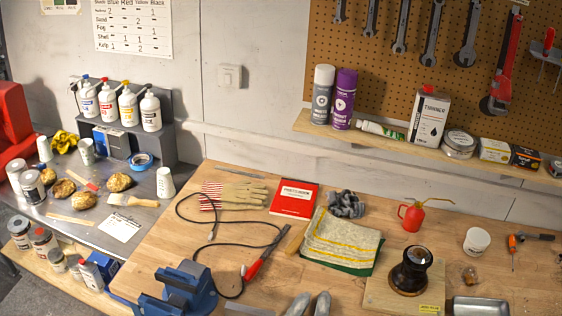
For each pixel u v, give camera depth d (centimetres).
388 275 115.8
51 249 181.6
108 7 144.6
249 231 133.8
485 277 116.6
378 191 153.3
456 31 110.9
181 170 168.7
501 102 110.7
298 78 138.7
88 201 142.6
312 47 128.8
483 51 111.0
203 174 159.1
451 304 108.1
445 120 118.9
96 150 176.0
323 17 122.3
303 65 135.6
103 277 181.3
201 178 156.9
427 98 116.5
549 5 95.1
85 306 192.6
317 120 131.6
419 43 117.0
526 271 117.3
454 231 136.2
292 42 132.3
